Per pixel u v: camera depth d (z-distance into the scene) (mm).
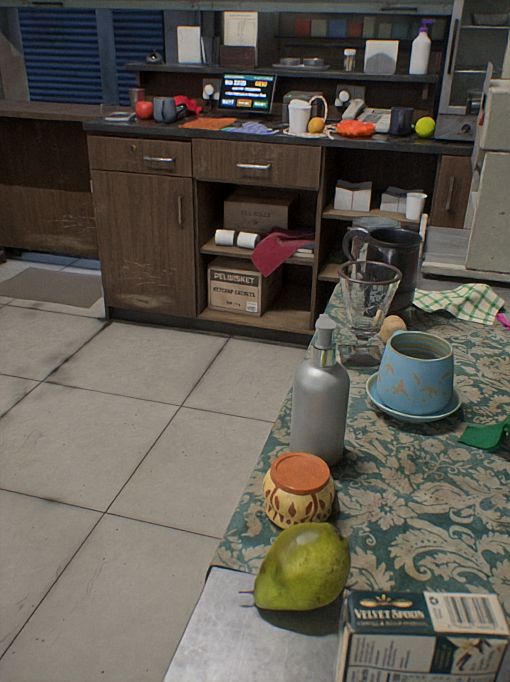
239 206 2794
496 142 1076
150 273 2799
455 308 1053
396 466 700
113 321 2998
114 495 1905
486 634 412
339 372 653
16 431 2189
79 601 1557
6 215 3483
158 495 1909
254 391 2455
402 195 2561
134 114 2684
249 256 2674
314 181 2413
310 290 3136
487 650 412
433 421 781
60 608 1537
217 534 1769
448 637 410
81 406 2337
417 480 679
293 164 2406
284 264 3188
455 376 882
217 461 2062
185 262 2725
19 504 1862
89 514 1830
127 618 1515
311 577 494
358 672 432
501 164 1089
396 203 2523
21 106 2974
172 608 1544
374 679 435
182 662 483
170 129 2474
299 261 2621
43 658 1417
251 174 2470
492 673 426
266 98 2619
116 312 3018
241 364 2646
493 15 2274
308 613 525
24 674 1381
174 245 2703
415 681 431
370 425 771
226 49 2719
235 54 2715
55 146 3213
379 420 779
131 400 2381
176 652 490
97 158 2622
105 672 1389
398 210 2531
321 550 498
